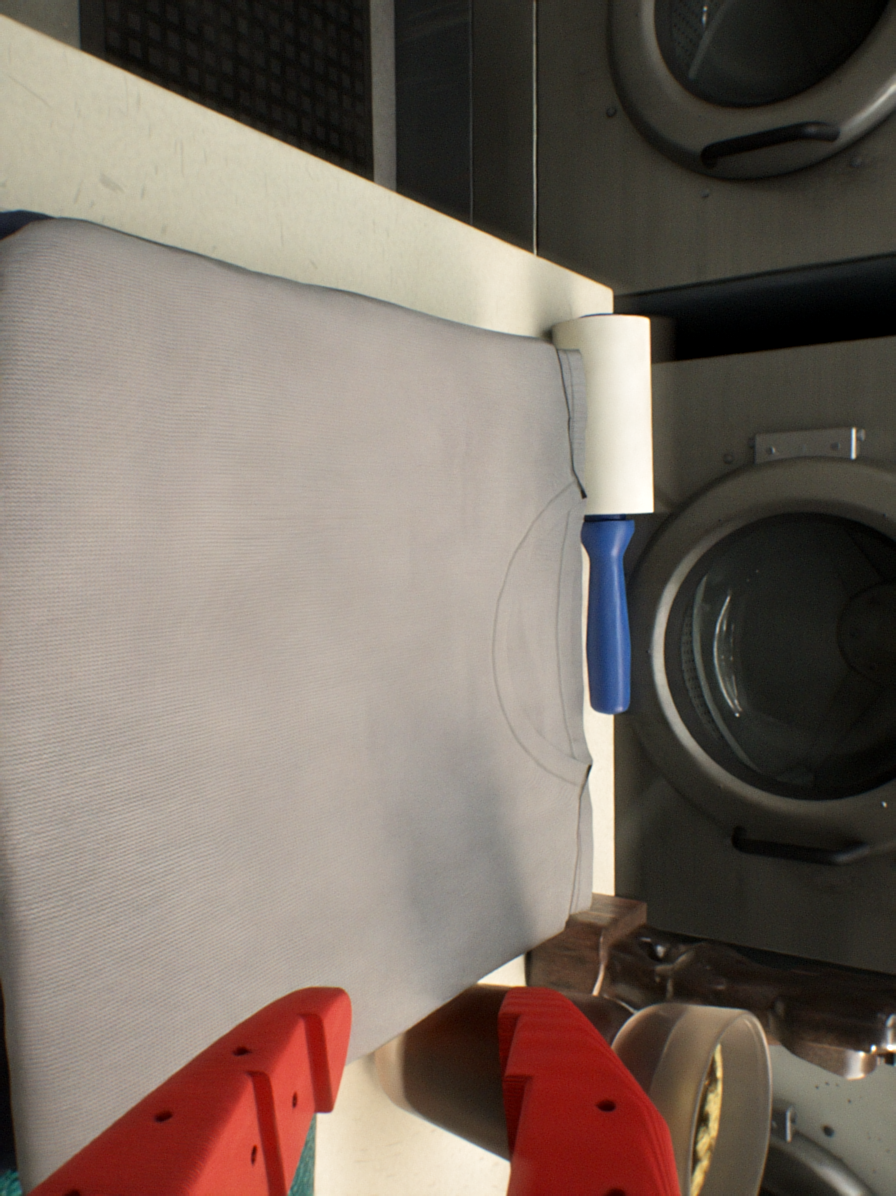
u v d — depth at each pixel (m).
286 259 0.441
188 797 0.324
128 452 0.296
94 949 0.292
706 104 1.629
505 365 0.462
